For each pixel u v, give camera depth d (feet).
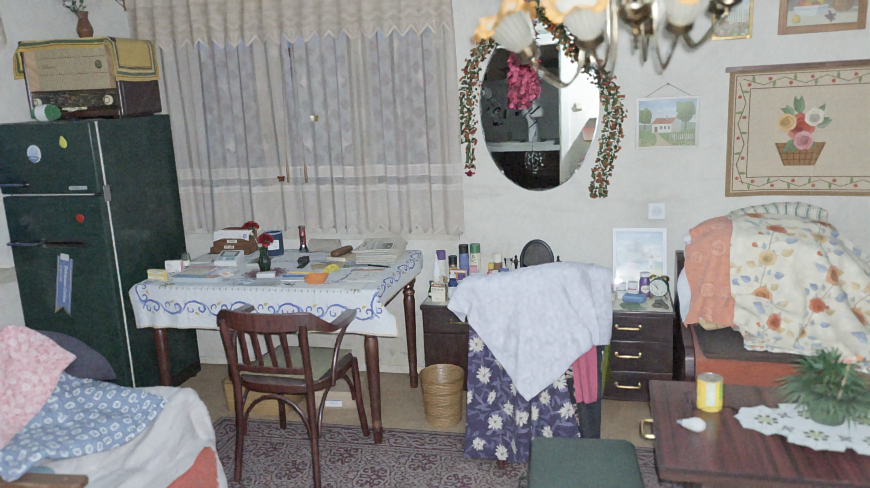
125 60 12.386
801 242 9.827
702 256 10.394
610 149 12.193
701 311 10.390
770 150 11.712
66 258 12.126
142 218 12.798
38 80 12.609
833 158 11.521
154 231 13.127
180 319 11.461
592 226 12.671
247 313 9.719
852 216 11.656
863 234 11.675
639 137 12.139
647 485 9.904
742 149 11.784
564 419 9.758
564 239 12.839
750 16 11.337
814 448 6.890
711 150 11.939
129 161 12.458
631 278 12.450
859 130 11.345
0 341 8.450
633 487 7.425
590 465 7.841
